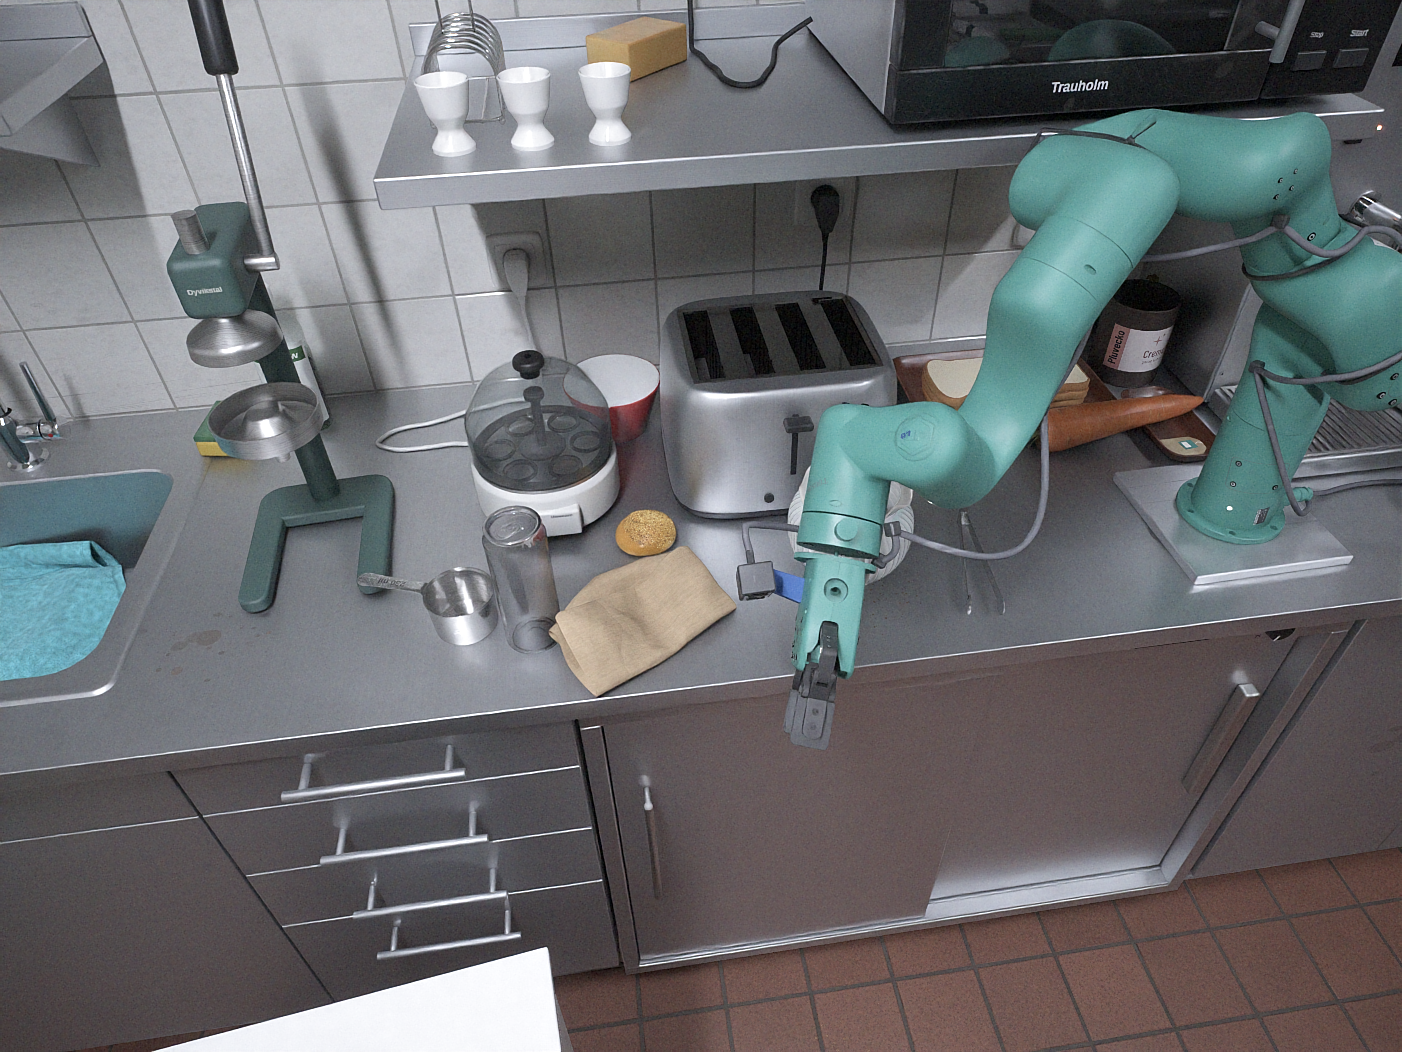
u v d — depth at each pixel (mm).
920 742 1227
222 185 1211
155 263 1265
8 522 1316
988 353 843
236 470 1297
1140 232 742
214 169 1197
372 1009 802
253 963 1333
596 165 853
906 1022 1580
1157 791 1468
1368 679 1259
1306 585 1096
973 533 1152
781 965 1653
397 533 1192
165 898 1190
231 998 1393
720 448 1119
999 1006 1595
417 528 1198
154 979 1323
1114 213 736
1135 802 1482
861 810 1321
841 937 1575
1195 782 1420
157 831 1094
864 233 1387
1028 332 775
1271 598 1081
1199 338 1352
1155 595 1088
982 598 1089
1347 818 1539
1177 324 1400
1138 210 735
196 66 1117
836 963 1654
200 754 952
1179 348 1402
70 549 1328
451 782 1117
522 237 1304
